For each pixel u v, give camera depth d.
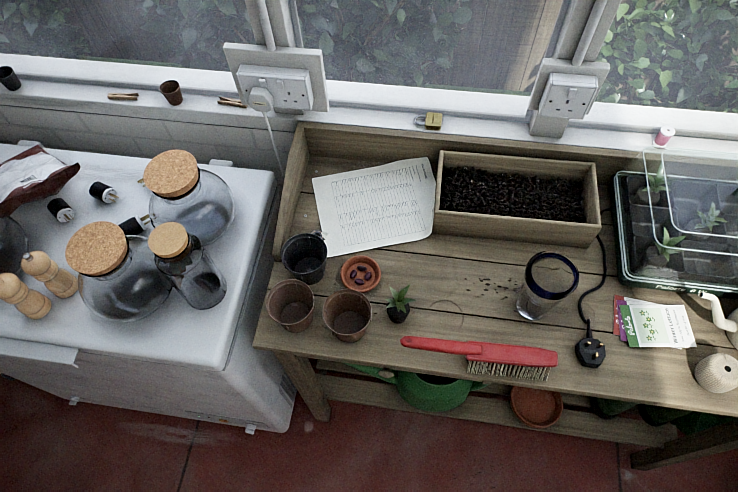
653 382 0.956
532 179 1.168
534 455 1.695
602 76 0.955
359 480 1.678
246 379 1.208
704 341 0.990
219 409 1.488
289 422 1.727
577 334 1.006
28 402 1.841
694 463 1.666
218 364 1.025
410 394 1.461
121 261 0.935
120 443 1.761
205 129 1.271
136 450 1.748
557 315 1.027
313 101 1.127
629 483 1.645
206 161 1.390
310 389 1.365
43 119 1.337
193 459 1.728
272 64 1.052
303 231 1.144
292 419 1.779
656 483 1.642
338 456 1.716
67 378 1.420
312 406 1.564
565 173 1.135
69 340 1.050
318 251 1.080
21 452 1.759
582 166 1.107
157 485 1.692
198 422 1.786
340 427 1.761
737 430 1.162
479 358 0.930
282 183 1.427
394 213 1.156
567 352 0.989
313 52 1.017
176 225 0.912
